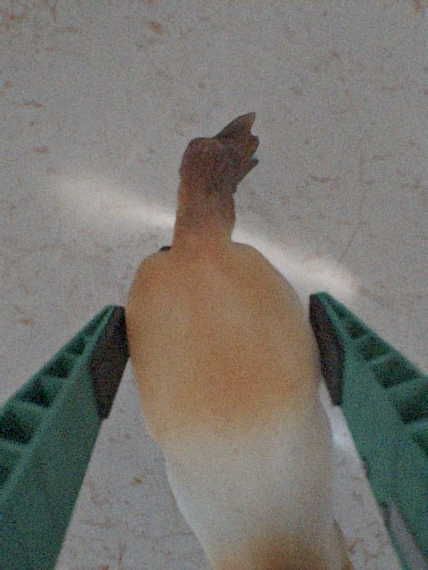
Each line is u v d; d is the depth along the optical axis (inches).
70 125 9.06
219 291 4.45
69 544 9.68
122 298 9.26
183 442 4.37
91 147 9.07
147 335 4.53
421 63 8.69
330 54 8.75
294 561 4.48
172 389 4.30
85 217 9.17
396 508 2.83
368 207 8.92
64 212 9.18
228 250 4.71
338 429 9.25
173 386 4.30
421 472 2.45
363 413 3.48
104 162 9.08
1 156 9.16
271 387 4.20
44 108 9.06
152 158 9.03
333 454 5.07
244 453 4.33
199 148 5.41
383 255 8.97
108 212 9.15
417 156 8.81
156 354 4.43
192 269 4.56
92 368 4.00
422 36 8.65
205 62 8.86
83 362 3.88
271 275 4.73
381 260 8.98
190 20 8.82
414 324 9.04
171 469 4.86
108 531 9.62
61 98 9.03
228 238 4.82
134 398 9.39
